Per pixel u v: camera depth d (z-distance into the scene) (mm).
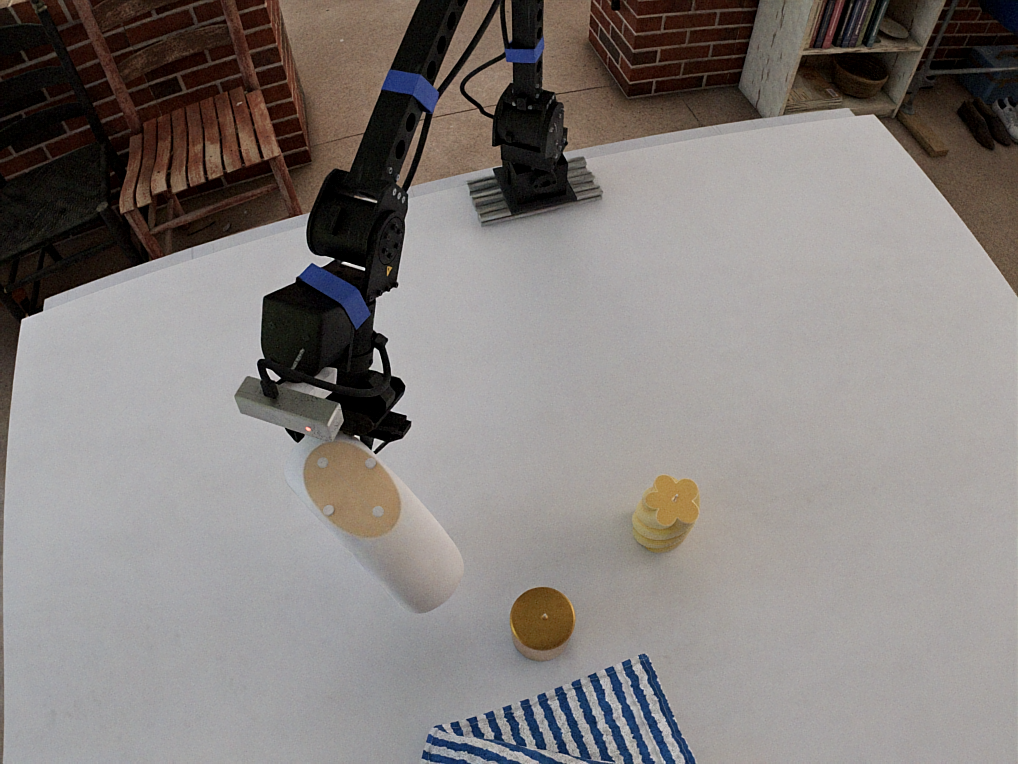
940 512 811
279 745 681
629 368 933
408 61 556
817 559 789
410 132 575
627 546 806
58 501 830
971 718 666
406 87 554
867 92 2267
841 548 794
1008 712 664
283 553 803
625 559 798
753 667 725
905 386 912
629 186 1113
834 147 1178
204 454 871
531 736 690
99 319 993
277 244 1060
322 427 521
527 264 1028
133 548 800
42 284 1970
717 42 2208
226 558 798
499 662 737
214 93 1830
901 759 650
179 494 841
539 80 874
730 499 834
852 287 1005
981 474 836
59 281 1973
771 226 1068
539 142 922
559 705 707
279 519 826
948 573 767
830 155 1165
